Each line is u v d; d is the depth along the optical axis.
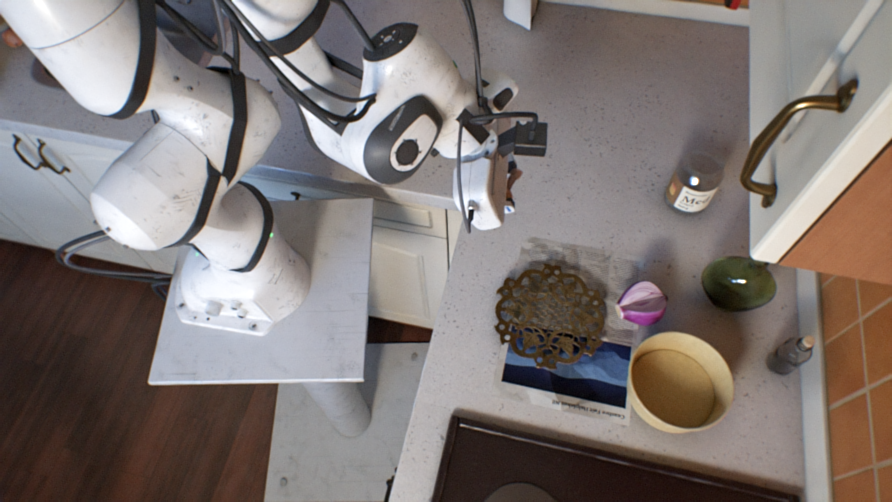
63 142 1.337
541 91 1.250
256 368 0.958
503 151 0.826
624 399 0.936
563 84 1.257
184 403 1.850
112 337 1.967
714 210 1.094
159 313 2.001
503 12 1.370
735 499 0.857
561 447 0.896
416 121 0.691
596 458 0.892
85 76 0.586
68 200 1.607
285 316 0.998
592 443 0.907
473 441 0.911
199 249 0.901
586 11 1.359
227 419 1.821
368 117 0.688
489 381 0.960
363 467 1.724
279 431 1.784
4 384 1.905
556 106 1.229
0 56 1.371
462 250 1.077
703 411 0.916
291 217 1.093
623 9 1.352
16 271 2.103
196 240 0.760
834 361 0.893
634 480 0.875
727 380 0.896
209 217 0.736
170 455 1.776
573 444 0.897
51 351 1.952
